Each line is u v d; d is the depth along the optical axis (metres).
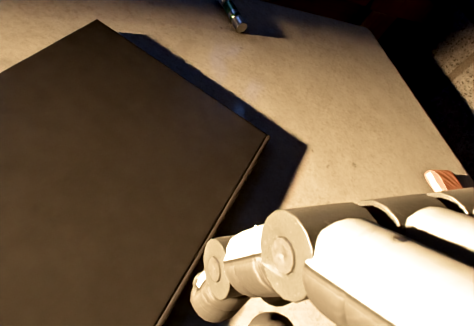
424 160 0.428
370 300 0.056
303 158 0.344
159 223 0.236
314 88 0.417
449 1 0.703
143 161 0.257
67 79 0.269
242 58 0.392
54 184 0.222
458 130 0.689
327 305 0.064
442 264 0.055
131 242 0.222
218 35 0.397
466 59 0.678
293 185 0.319
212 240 0.105
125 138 0.262
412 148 0.432
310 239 0.069
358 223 0.069
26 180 0.217
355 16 0.744
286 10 0.494
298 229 0.071
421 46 0.750
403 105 0.481
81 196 0.225
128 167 0.250
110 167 0.244
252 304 0.243
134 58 0.310
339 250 0.064
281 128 0.355
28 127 0.236
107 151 0.250
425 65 0.743
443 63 0.713
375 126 0.425
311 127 0.375
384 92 0.480
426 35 0.741
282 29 0.461
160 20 0.370
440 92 0.717
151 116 0.283
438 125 0.721
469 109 0.673
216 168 0.281
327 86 0.431
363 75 0.482
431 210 0.080
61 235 0.208
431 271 0.053
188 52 0.360
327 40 0.495
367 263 0.059
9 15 0.294
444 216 0.077
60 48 0.283
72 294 0.194
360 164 0.374
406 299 0.052
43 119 0.243
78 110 0.259
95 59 0.291
